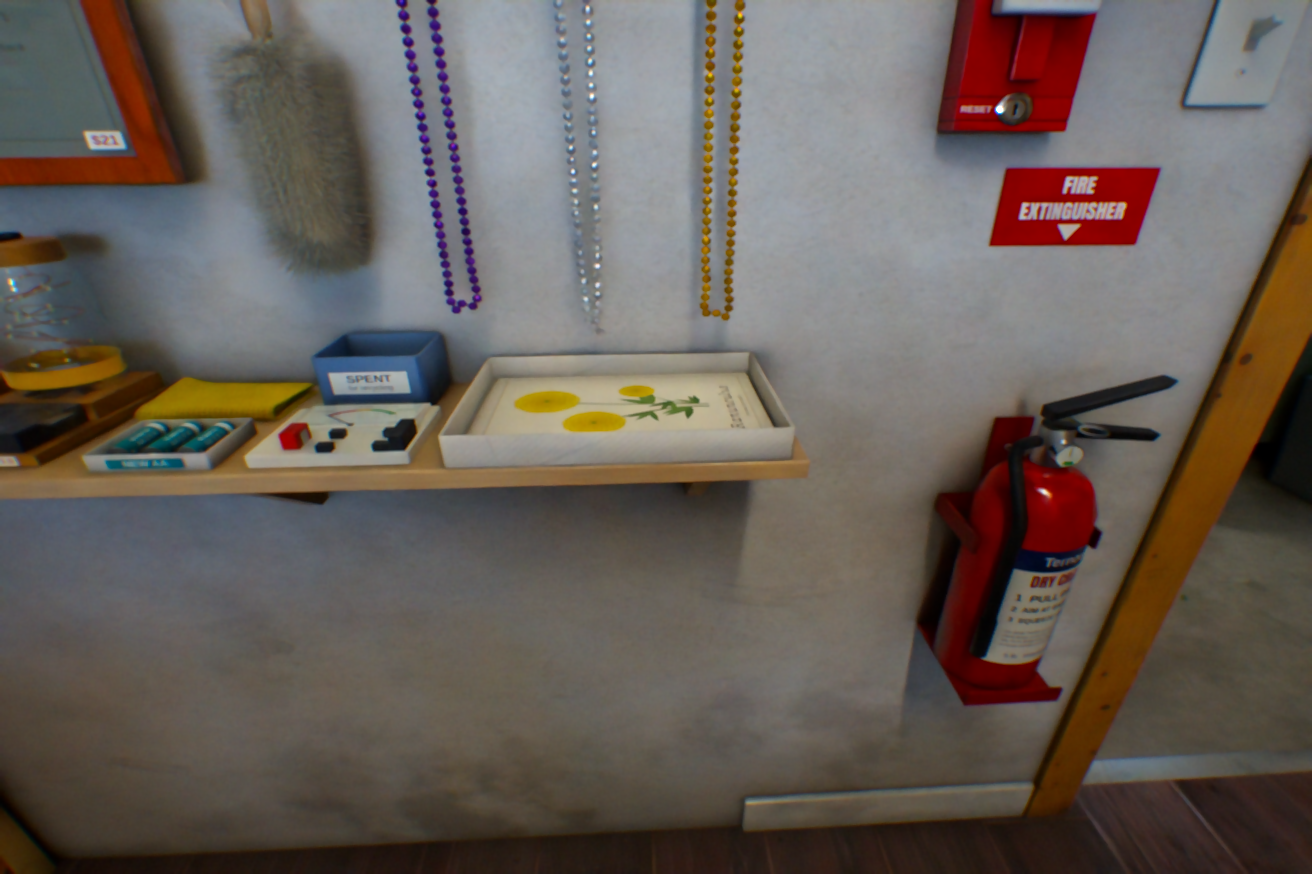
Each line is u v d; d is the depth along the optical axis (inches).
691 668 33.39
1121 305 24.91
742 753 37.12
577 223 20.28
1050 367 26.05
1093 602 32.72
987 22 19.04
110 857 38.78
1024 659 27.35
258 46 16.66
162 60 19.32
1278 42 20.54
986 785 39.78
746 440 18.42
